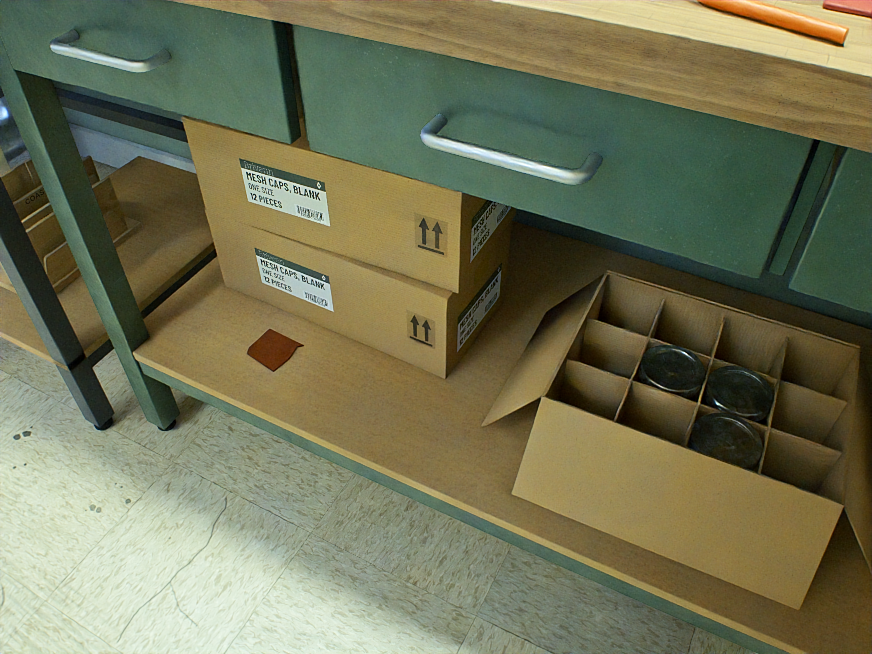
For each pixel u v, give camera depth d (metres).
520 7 0.454
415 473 0.995
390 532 1.182
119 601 1.094
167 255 1.406
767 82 0.410
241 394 1.101
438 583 1.117
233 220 1.145
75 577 1.122
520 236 1.384
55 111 0.893
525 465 0.927
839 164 0.449
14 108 0.875
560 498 0.913
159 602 1.094
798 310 1.228
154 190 1.575
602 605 1.087
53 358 1.204
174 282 1.370
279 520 1.199
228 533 1.181
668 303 1.072
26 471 1.269
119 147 1.934
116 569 1.133
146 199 1.550
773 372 1.018
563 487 0.910
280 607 1.089
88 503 1.222
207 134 1.037
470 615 1.079
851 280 0.490
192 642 1.049
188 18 0.632
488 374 1.127
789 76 0.402
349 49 0.571
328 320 1.184
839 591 0.860
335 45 0.575
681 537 0.860
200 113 0.704
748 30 0.424
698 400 0.927
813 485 0.919
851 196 0.454
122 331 1.132
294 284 1.168
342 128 0.629
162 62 0.667
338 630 1.063
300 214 1.054
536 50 0.467
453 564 1.140
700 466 0.845
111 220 1.396
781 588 0.822
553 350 1.012
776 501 0.816
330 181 0.983
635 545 0.912
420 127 0.587
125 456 1.294
